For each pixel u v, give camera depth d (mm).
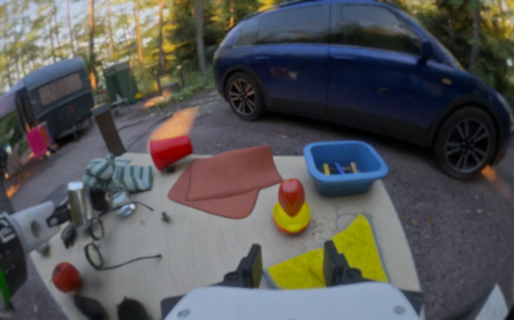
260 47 1952
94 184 382
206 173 437
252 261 109
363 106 1451
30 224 87
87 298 132
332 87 1577
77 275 175
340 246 227
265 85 2123
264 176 426
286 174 430
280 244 272
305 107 1911
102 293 178
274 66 1909
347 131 2042
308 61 1624
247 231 303
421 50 803
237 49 2198
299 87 1829
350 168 374
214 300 58
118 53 12945
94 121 5080
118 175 445
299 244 266
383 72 1182
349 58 1314
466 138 809
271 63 1917
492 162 601
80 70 3461
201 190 407
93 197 336
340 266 87
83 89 3667
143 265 243
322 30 1446
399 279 164
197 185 421
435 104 945
